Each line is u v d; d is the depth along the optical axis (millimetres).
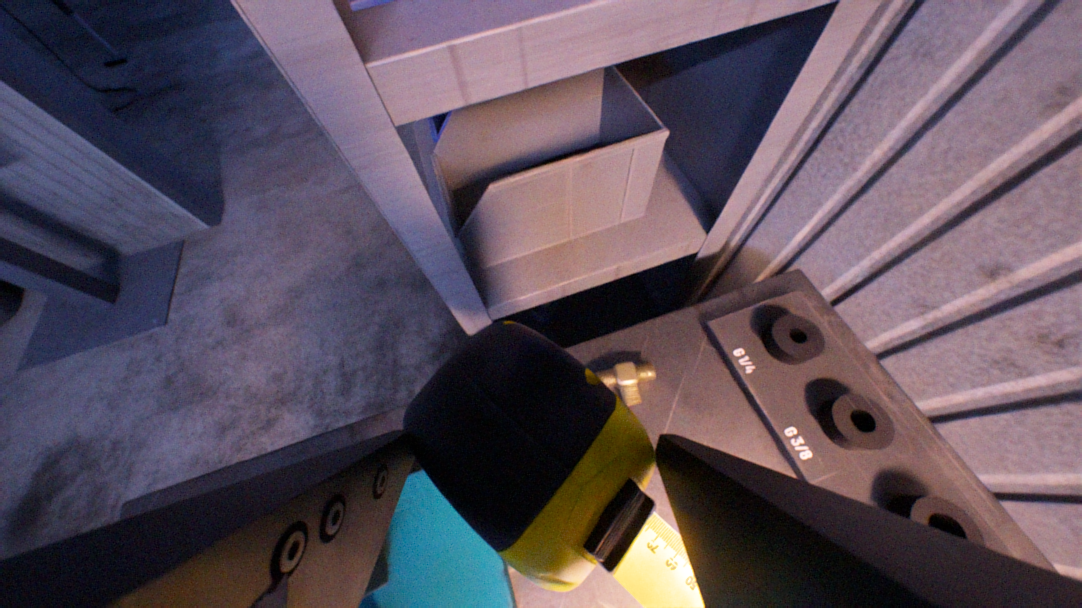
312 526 62
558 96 428
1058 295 211
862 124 283
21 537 1125
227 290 1529
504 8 180
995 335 245
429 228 265
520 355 104
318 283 1504
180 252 1652
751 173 339
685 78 412
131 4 3204
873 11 228
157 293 1543
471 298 369
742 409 302
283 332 1403
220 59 2548
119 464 1209
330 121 180
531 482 87
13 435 1295
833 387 292
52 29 3091
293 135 2027
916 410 290
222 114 2199
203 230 1720
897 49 247
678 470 95
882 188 284
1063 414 225
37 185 1353
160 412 1287
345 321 1402
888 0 243
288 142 2000
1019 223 217
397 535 267
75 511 1148
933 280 270
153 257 1649
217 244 1667
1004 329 240
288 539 55
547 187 351
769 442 288
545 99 426
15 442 1281
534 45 183
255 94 2277
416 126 580
